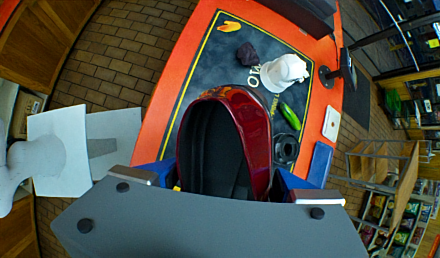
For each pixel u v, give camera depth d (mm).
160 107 416
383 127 2203
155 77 1278
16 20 285
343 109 1807
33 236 782
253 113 88
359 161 1842
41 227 952
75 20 846
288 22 517
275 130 492
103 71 1166
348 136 1840
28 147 286
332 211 55
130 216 52
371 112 2049
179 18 1313
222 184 135
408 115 1879
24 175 253
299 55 522
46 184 446
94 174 1145
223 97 76
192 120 124
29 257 620
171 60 420
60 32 750
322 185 545
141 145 405
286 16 500
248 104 89
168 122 420
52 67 851
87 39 1104
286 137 448
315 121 537
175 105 423
